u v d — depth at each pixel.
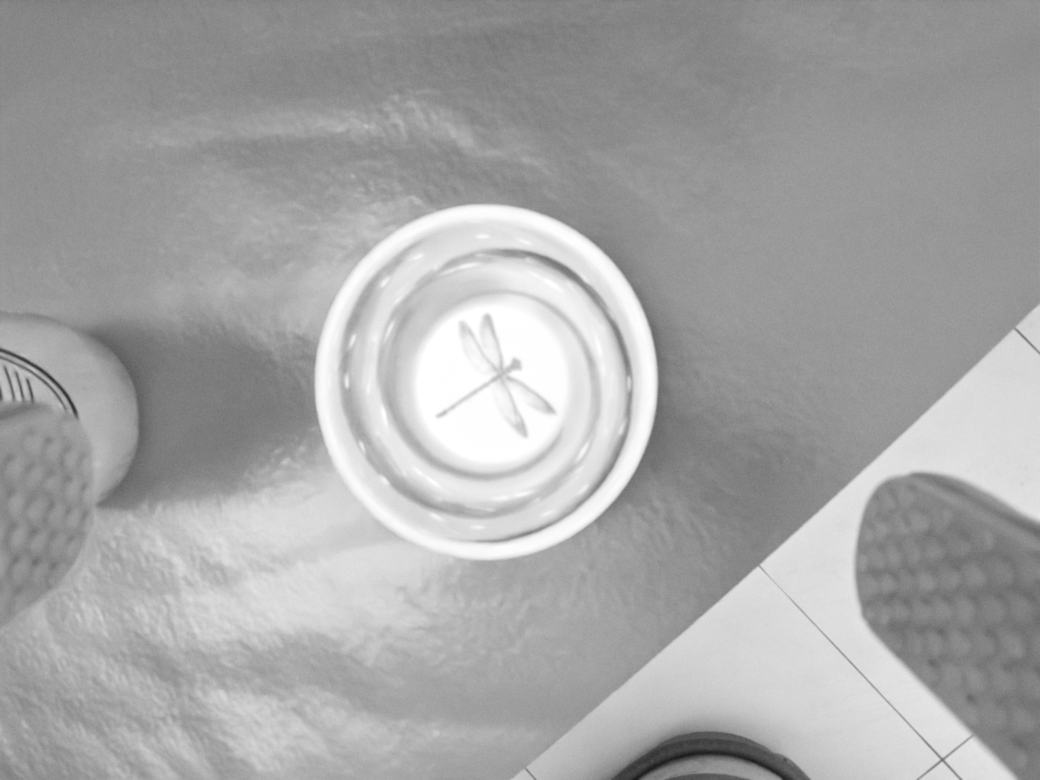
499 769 0.228
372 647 0.237
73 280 0.261
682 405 0.215
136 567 0.256
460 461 0.220
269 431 0.244
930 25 0.198
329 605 0.240
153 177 0.253
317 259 0.239
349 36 0.236
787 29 0.207
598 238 0.220
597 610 0.221
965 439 0.838
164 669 0.254
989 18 0.195
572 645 0.223
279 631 0.244
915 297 0.201
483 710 0.229
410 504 0.215
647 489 0.217
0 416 0.086
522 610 0.226
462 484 0.219
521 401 0.216
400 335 0.223
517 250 0.210
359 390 0.221
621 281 0.195
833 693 0.873
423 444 0.222
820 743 0.877
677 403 0.215
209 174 0.248
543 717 0.225
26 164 0.265
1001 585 0.079
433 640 0.232
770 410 0.210
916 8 0.199
